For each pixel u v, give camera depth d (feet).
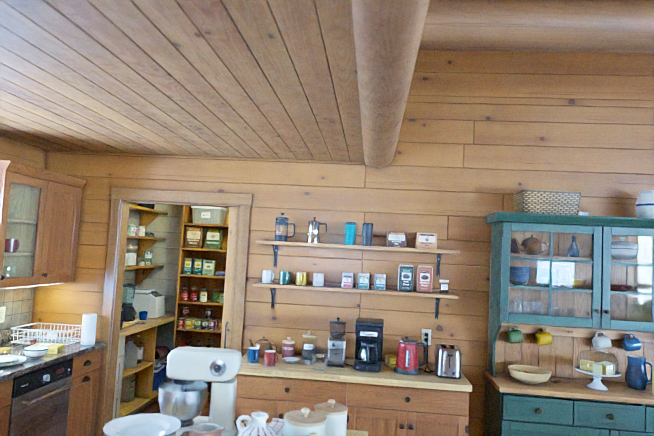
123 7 5.257
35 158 13.518
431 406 10.901
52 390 11.335
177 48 6.261
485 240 12.746
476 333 12.609
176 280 19.850
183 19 5.454
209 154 13.257
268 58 6.421
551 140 12.765
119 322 13.803
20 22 5.772
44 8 5.387
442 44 9.089
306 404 11.140
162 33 5.865
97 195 13.740
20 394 10.282
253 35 5.759
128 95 8.364
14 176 11.166
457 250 12.788
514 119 12.880
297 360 11.906
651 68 12.667
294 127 9.897
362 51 5.857
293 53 6.216
